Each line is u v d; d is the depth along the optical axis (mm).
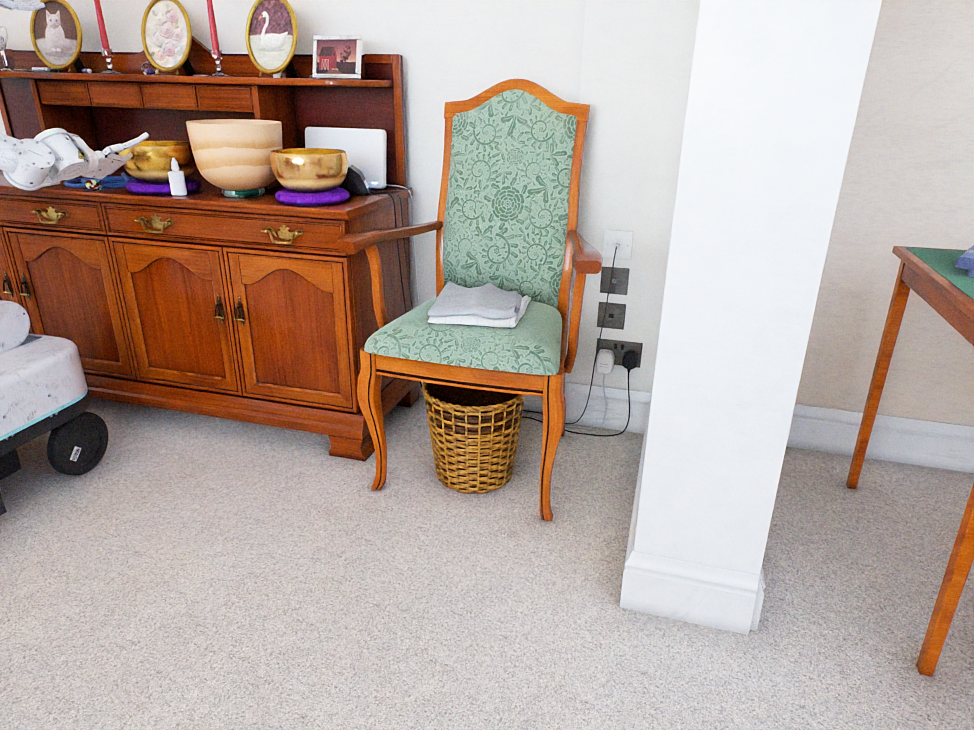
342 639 1406
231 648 1382
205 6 2221
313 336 1993
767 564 1645
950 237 1863
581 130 1892
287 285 1954
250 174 1889
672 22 1814
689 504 1377
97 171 1777
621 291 2110
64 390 1856
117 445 2139
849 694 1301
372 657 1363
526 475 2001
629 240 2043
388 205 2076
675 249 1202
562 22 1939
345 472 2004
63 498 1869
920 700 1293
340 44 1976
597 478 1991
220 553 1657
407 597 1521
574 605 1505
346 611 1480
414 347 1689
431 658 1362
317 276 1908
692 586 1429
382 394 2193
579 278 1646
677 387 1294
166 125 2361
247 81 1989
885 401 2066
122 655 1365
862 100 1805
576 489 1935
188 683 1303
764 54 1059
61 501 1855
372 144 2101
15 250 2186
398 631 1428
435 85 2103
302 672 1328
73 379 1883
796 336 1198
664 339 1267
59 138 1625
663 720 1239
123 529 1742
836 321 2022
